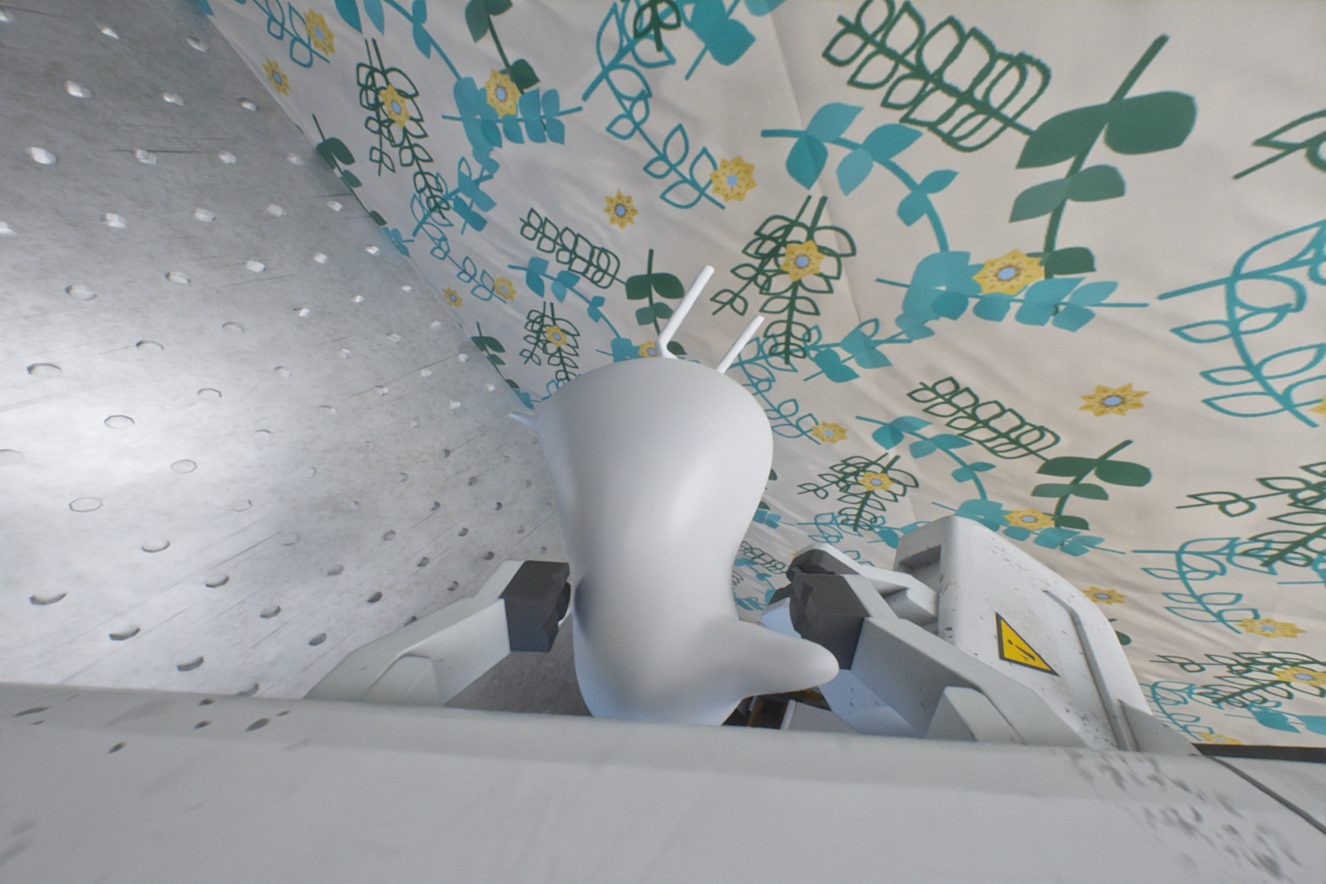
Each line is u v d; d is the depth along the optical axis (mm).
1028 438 283
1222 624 315
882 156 216
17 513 253
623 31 228
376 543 395
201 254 325
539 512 538
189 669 301
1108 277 210
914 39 184
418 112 316
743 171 248
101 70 295
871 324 277
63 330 272
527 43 252
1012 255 220
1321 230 172
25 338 261
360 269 408
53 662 257
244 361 337
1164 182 181
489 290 418
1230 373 214
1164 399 234
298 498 355
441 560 439
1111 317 220
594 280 352
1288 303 189
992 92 185
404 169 360
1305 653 301
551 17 238
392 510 409
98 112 292
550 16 238
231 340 333
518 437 525
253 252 348
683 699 73
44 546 259
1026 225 210
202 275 324
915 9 178
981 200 211
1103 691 134
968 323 251
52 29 281
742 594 637
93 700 50
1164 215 187
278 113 371
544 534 540
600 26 231
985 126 193
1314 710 331
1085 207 197
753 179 249
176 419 306
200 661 308
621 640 79
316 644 356
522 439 529
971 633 130
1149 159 178
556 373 463
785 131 227
